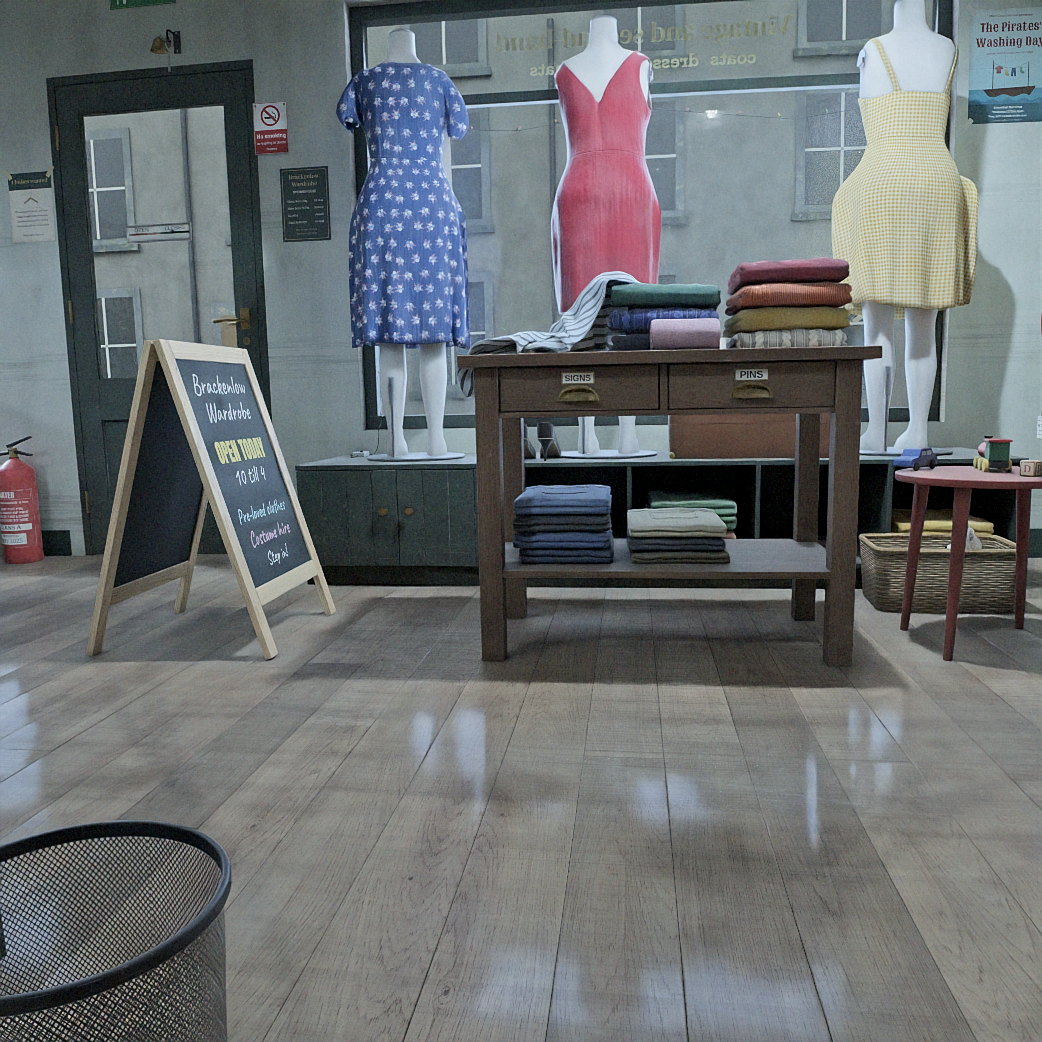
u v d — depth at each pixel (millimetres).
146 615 2833
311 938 1101
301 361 3742
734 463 2964
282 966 1046
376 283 3206
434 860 1287
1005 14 3213
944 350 3453
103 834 806
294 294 3702
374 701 1981
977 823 1355
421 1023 944
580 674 2146
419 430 3725
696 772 1571
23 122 3733
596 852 1301
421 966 1042
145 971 606
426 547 3138
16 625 2727
